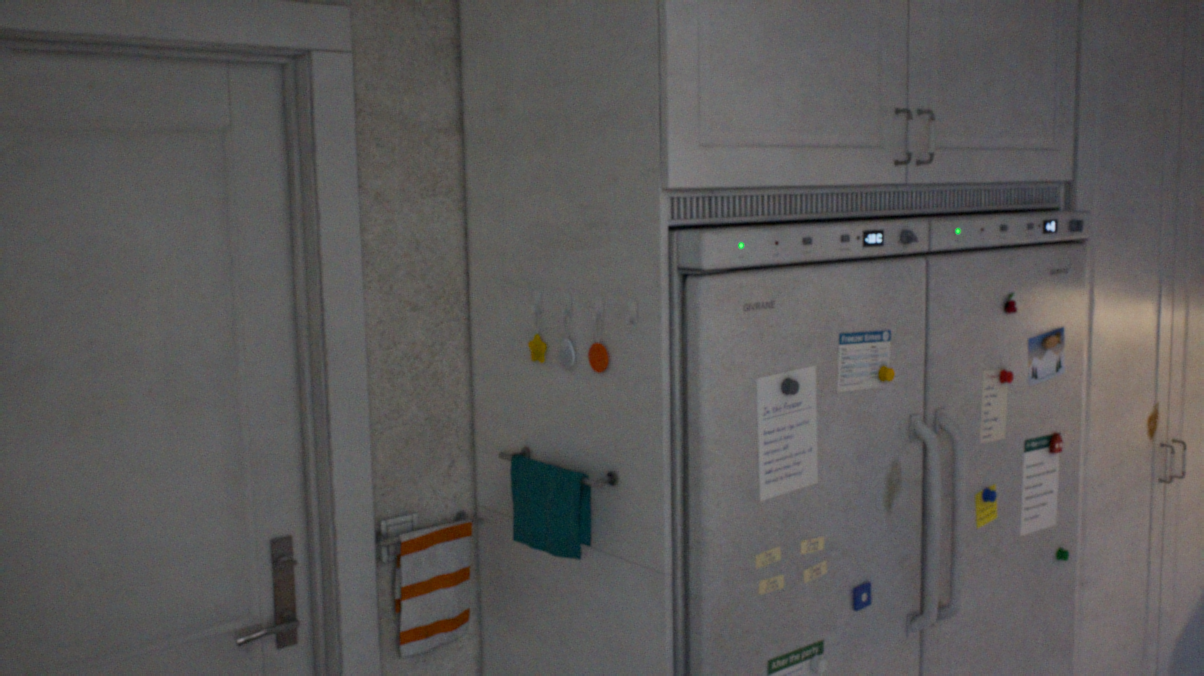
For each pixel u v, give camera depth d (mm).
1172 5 2791
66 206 1856
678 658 1905
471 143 2209
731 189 1903
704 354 1792
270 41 1957
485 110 2160
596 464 1995
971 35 2263
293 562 2124
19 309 1825
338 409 2098
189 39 1870
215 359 2035
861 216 2128
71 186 1858
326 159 2041
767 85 1905
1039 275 2399
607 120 1883
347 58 2050
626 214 1868
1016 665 2476
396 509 2207
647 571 1913
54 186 1842
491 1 2111
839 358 2000
